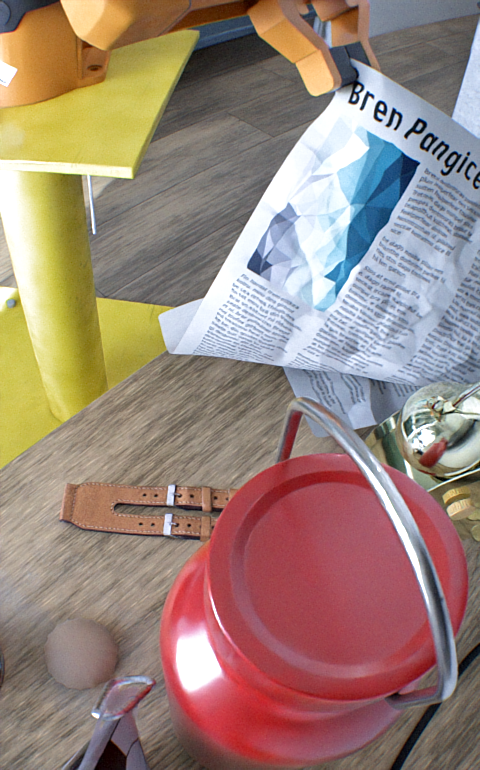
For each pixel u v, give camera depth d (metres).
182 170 1.573
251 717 0.136
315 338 0.319
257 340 0.332
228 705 0.138
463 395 0.256
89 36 0.201
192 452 0.390
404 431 0.275
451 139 0.254
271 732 0.135
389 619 0.113
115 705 0.181
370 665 0.108
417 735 0.294
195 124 1.713
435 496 0.286
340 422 0.108
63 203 0.724
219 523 0.122
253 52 2.045
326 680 0.105
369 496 0.128
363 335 0.311
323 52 0.230
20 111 0.571
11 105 0.573
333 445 0.400
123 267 1.353
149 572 0.345
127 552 0.351
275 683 0.105
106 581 0.340
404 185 0.263
